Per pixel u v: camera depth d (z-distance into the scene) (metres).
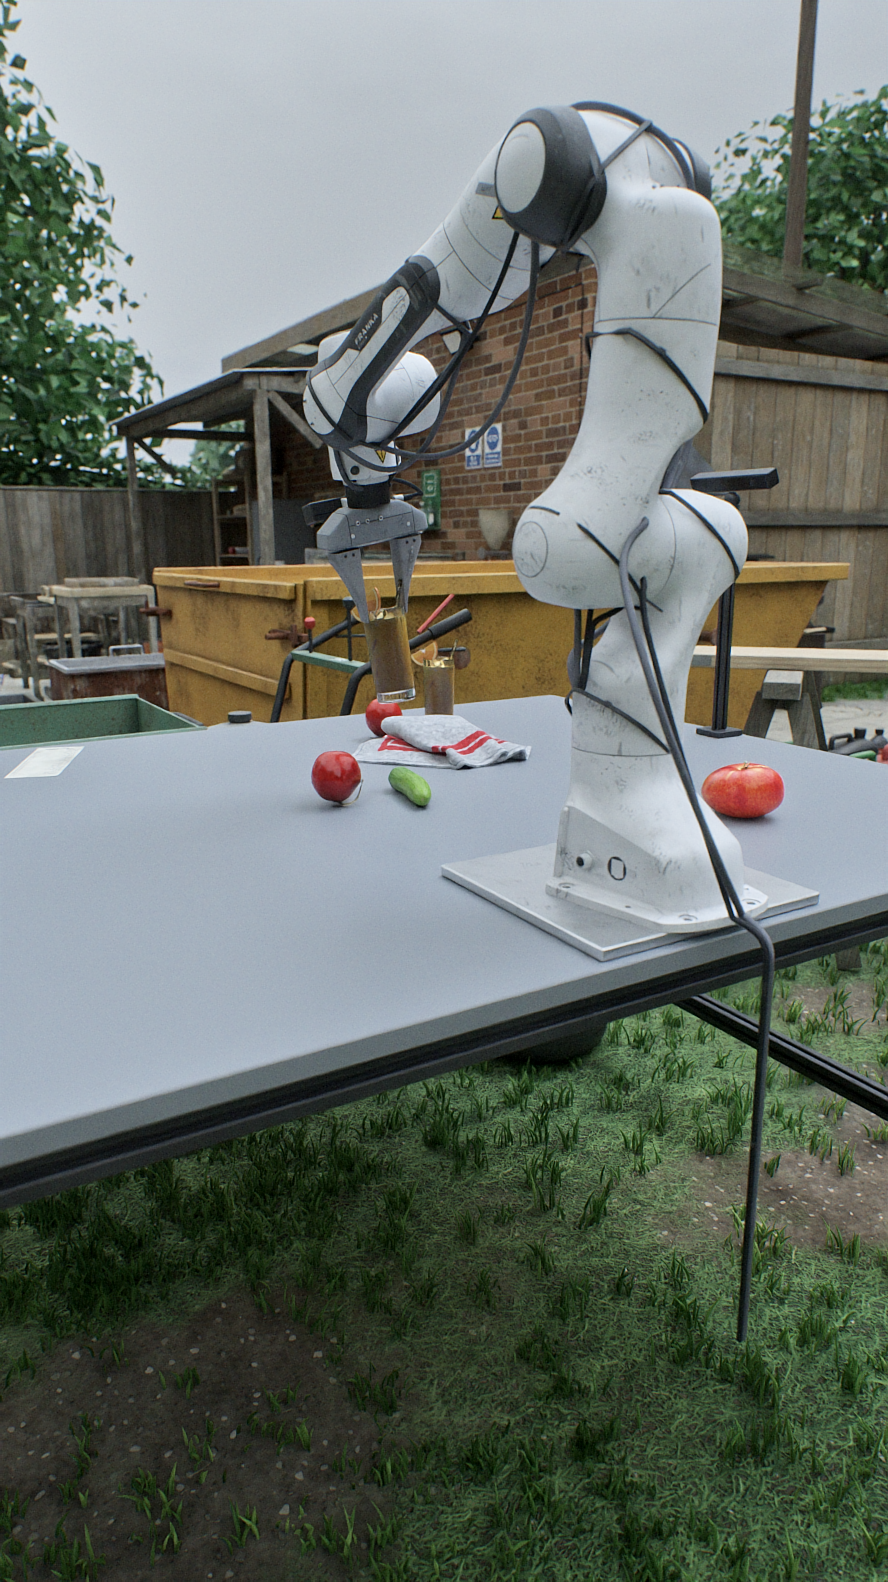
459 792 1.458
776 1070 2.062
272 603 3.295
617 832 0.949
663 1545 1.144
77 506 9.797
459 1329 1.461
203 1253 1.622
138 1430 1.299
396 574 1.434
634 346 0.865
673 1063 2.196
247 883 1.076
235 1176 1.818
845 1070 1.737
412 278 1.052
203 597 3.895
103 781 1.545
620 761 0.961
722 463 6.707
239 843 1.220
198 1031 0.750
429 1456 1.241
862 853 1.159
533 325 6.195
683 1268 1.549
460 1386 1.362
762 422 6.818
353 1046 0.738
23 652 7.961
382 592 3.142
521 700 2.292
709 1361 1.387
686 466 5.784
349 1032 0.747
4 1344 1.441
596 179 0.845
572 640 3.664
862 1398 1.337
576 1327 1.462
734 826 1.273
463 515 7.143
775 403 6.850
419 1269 1.582
